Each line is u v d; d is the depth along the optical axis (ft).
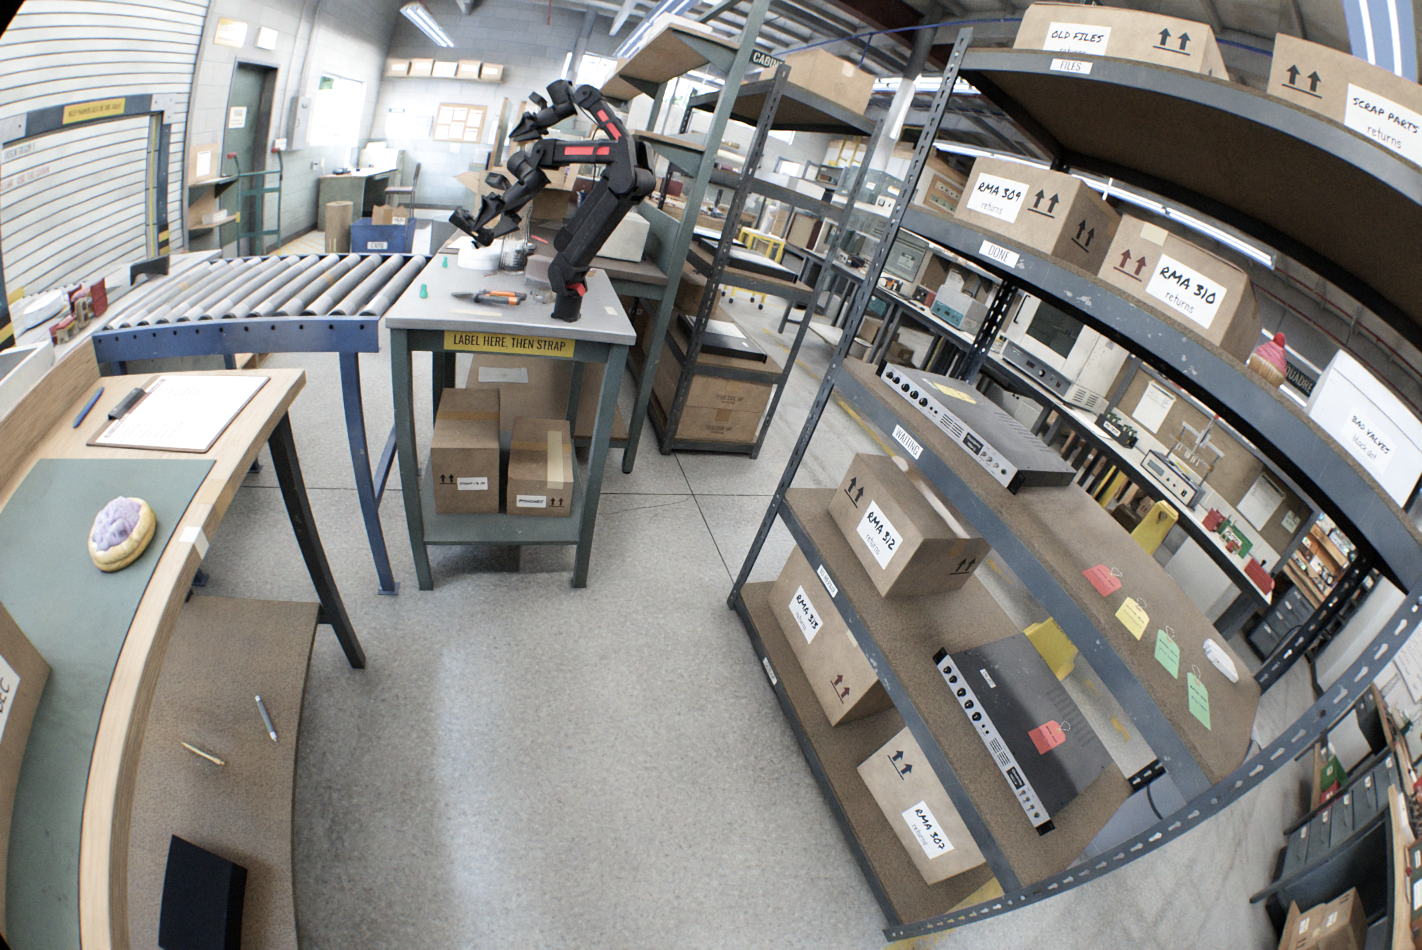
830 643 4.268
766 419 7.895
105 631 0.585
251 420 1.573
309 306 2.506
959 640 3.559
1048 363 7.543
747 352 7.400
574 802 3.215
